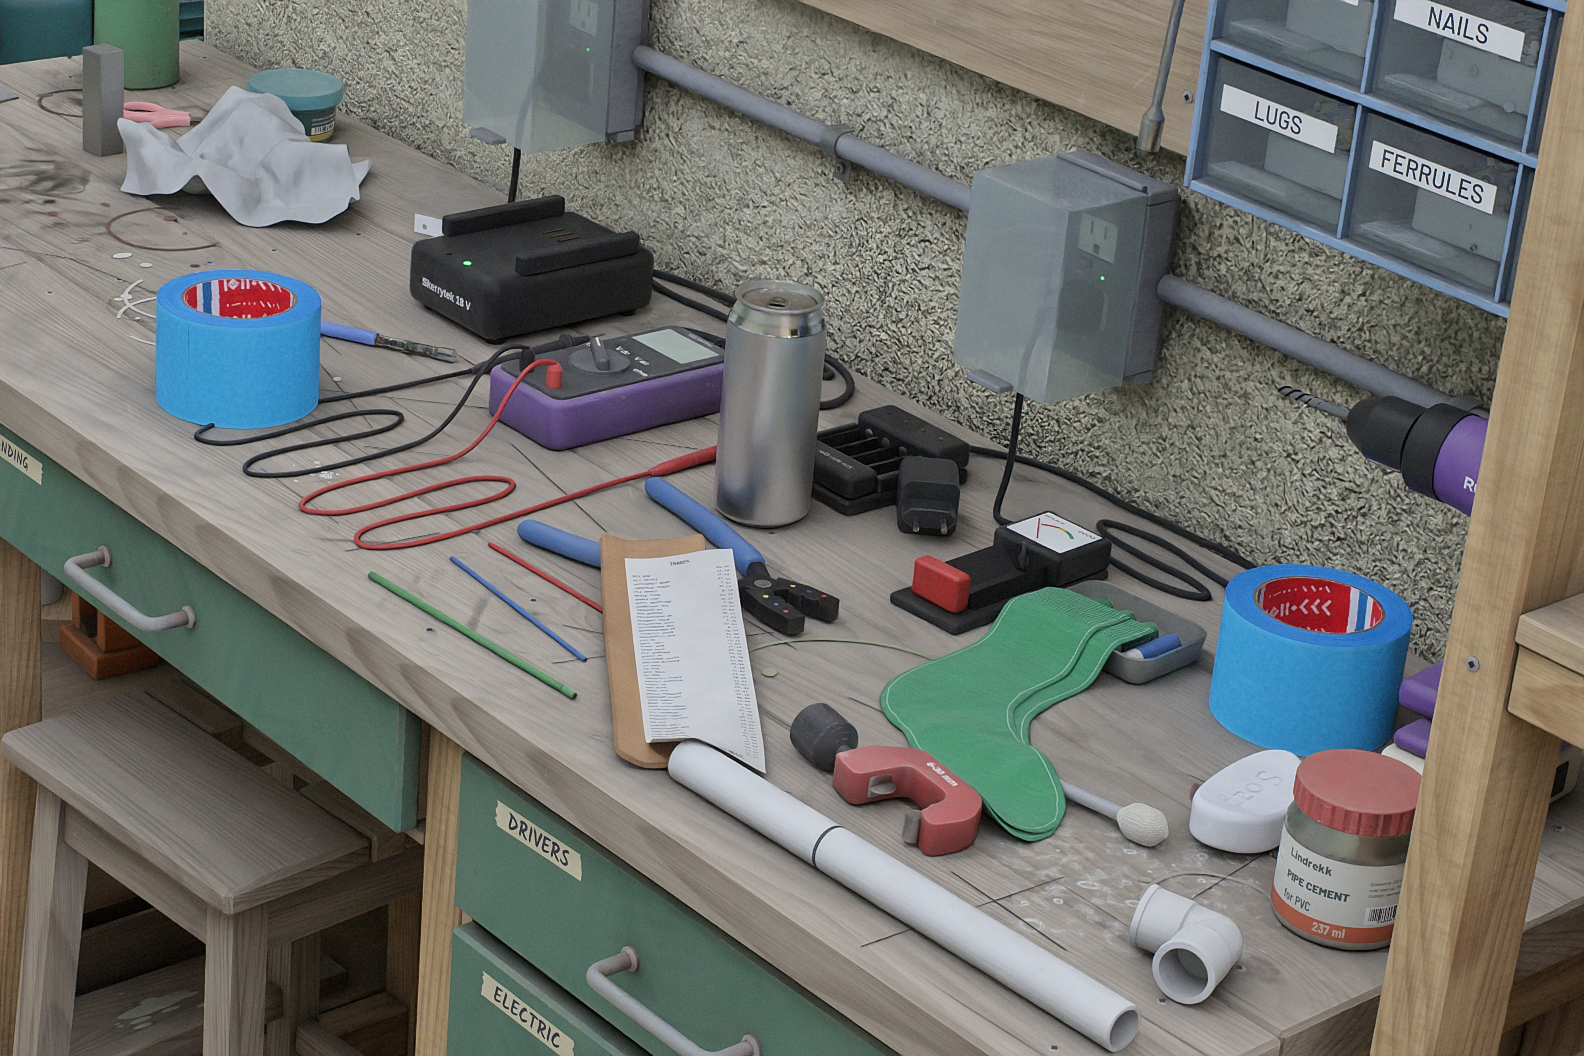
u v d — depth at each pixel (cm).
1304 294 217.7
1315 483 220.2
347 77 298.8
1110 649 206.9
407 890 258.1
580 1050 200.2
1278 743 200.9
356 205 275.5
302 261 262.5
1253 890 185.9
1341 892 179.0
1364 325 214.5
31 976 267.2
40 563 241.0
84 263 258.1
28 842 269.9
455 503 223.6
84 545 235.2
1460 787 162.7
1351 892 178.9
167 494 221.9
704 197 263.1
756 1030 186.0
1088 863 187.0
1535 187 151.7
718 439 223.6
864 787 189.8
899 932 178.5
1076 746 199.6
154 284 255.4
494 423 230.5
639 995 194.1
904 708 201.1
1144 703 205.5
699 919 188.2
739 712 198.2
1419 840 165.5
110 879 300.0
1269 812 188.6
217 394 230.5
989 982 174.7
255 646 219.7
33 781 267.9
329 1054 287.7
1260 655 199.6
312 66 302.7
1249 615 200.6
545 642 206.0
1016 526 220.6
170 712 264.5
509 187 283.0
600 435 234.6
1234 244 221.3
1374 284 213.2
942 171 241.6
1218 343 224.6
